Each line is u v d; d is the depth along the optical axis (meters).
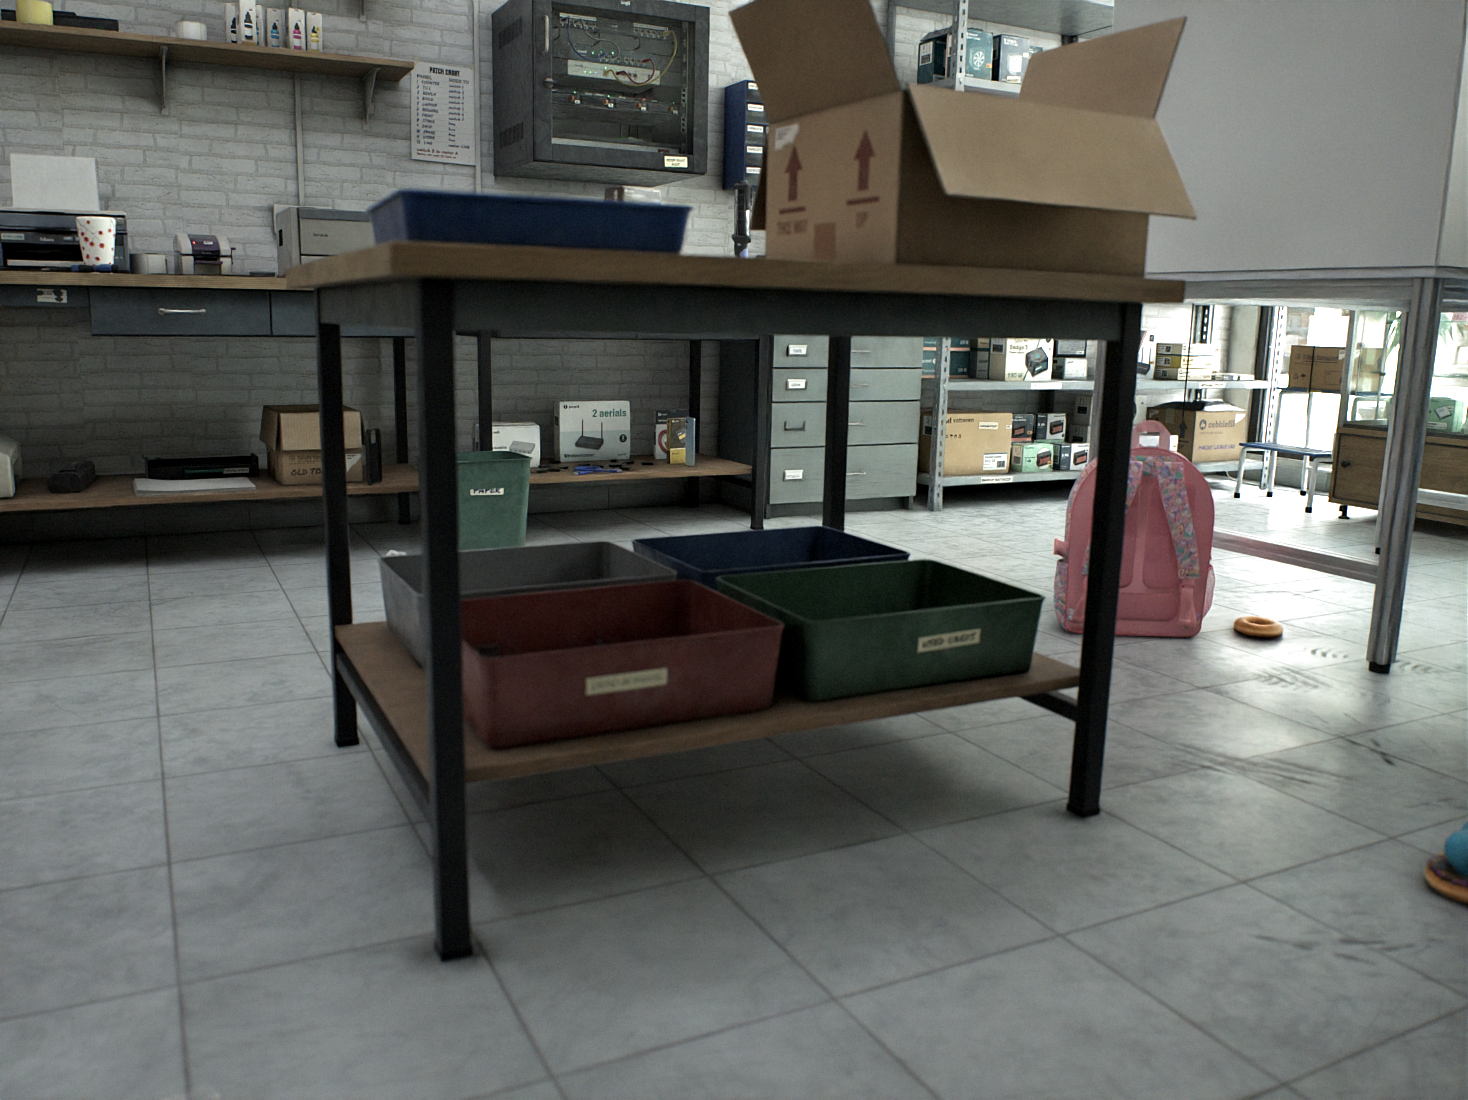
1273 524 4.186
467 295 1.130
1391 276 2.273
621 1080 1.056
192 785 1.688
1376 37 2.254
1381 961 1.277
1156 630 2.619
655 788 1.720
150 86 3.327
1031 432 4.691
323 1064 1.067
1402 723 2.067
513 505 3.146
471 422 3.932
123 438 3.466
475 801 1.659
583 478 3.575
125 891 1.374
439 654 1.179
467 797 1.672
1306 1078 1.073
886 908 1.381
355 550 3.384
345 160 3.601
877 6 4.325
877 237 1.356
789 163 1.511
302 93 3.511
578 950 1.274
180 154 3.394
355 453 3.319
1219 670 2.372
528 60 3.410
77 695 2.066
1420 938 1.327
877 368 4.442
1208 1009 1.183
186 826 1.553
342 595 1.812
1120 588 2.606
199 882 1.402
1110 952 1.290
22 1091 1.013
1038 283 1.390
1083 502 2.575
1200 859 1.522
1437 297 2.227
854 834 1.580
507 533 3.157
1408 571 3.405
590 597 1.613
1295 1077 1.074
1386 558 2.339
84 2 3.214
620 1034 1.125
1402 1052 1.113
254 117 3.464
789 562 2.122
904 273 1.303
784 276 1.236
